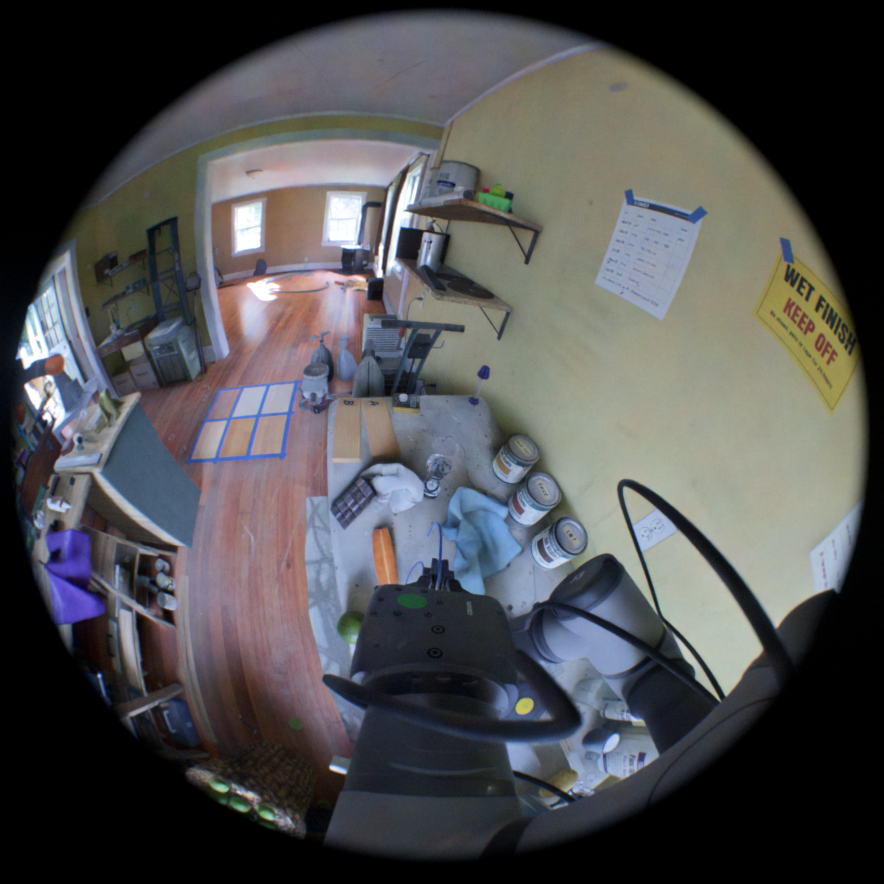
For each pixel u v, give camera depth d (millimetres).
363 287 4198
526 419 809
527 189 554
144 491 536
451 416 886
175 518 741
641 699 61
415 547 543
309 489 1318
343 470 642
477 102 502
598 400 528
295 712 471
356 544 515
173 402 1406
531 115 328
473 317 1076
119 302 728
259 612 774
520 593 501
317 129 681
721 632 140
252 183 2092
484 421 906
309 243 4579
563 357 621
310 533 1144
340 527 533
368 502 541
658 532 363
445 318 1389
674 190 156
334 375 2087
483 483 713
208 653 491
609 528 499
